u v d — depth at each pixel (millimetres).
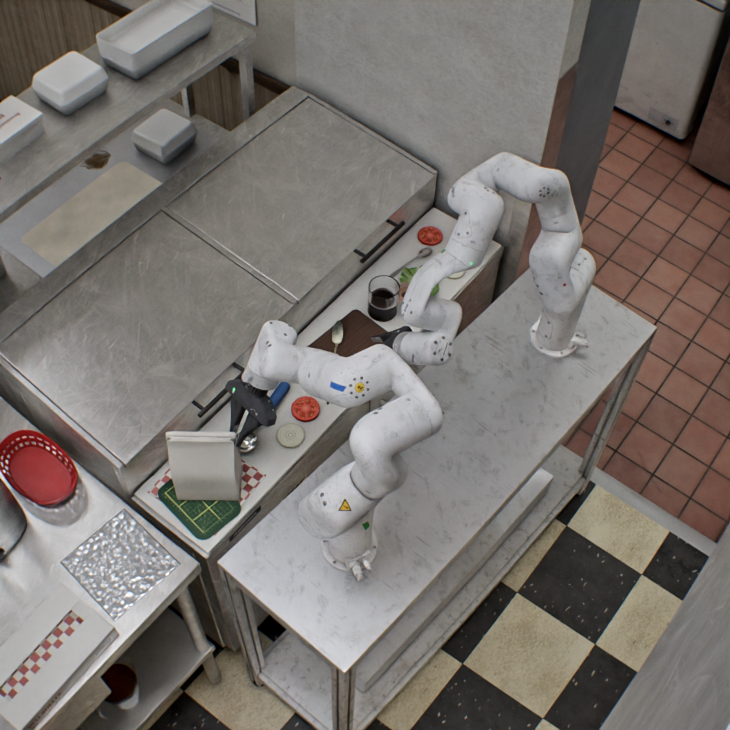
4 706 1833
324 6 2524
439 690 2838
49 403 2160
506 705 2811
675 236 3972
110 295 2337
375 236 2563
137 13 2449
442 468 2240
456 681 2856
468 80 2385
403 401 1638
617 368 2420
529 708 2806
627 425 3414
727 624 493
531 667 2885
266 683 2700
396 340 2173
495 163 2088
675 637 742
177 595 2101
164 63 2449
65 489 2191
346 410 2367
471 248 2030
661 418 3434
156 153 2811
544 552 3118
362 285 2587
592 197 4088
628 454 3343
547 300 2196
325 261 2459
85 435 2128
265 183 2580
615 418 2834
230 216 2507
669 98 4165
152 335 2288
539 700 2821
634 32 4042
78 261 2385
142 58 2358
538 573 3073
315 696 2672
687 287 3807
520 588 3042
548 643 2932
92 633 1943
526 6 2105
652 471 3304
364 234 2519
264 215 2520
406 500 2189
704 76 3977
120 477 2142
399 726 2768
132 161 2855
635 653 2911
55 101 2286
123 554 2113
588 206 4055
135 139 2834
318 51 2668
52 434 2319
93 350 2249
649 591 3038
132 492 2205
